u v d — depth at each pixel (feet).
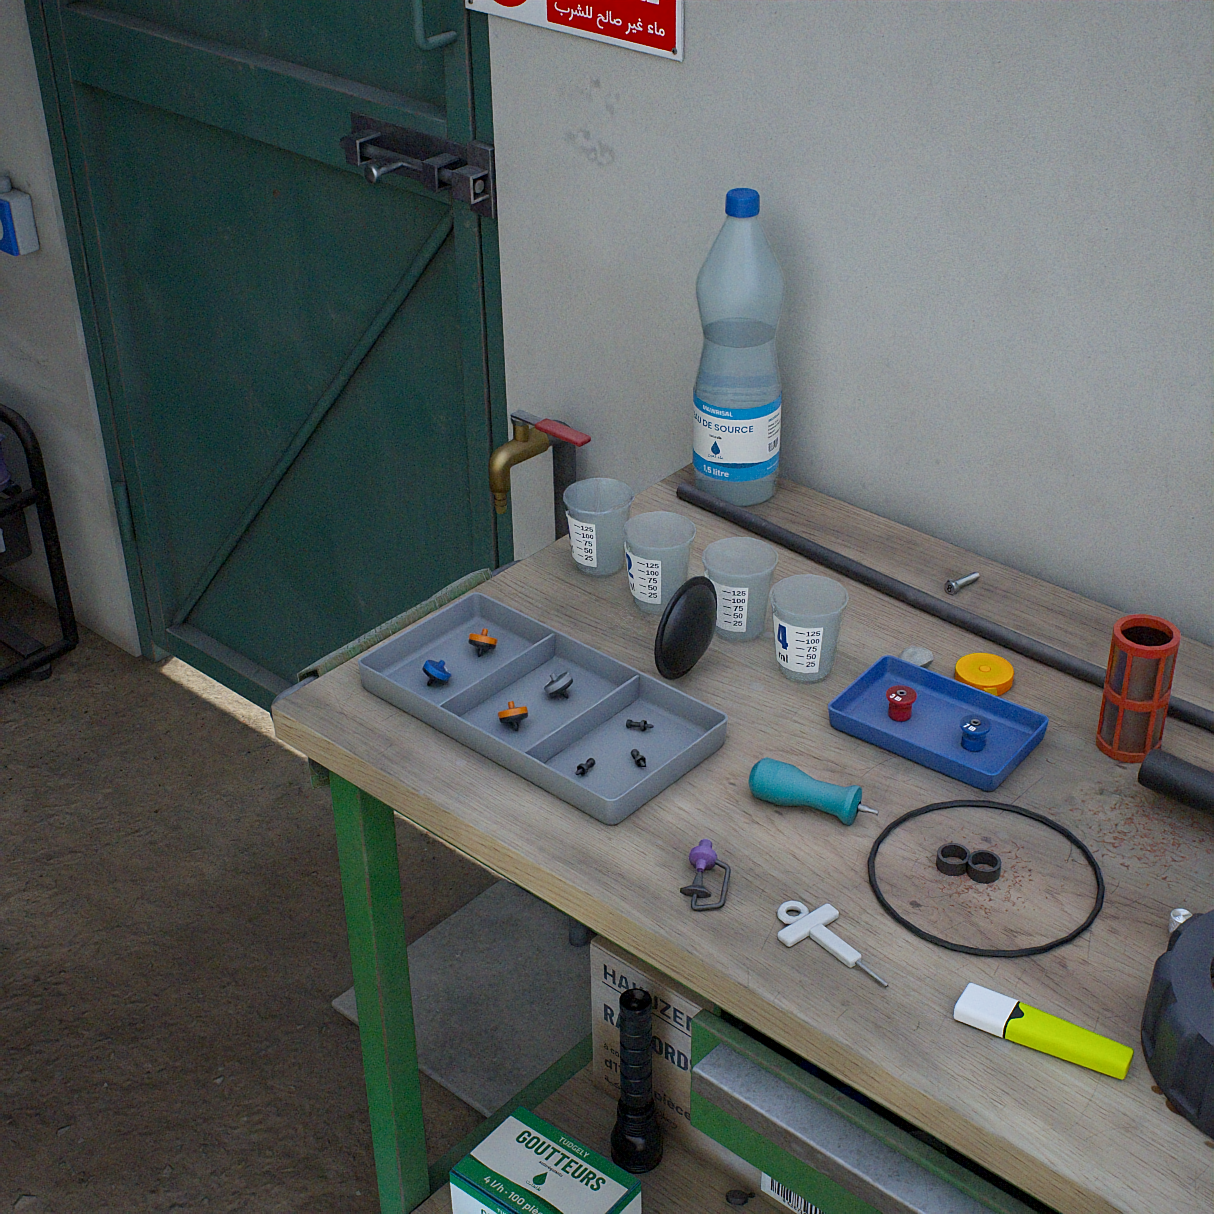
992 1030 4.257
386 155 7.134
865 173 5.771
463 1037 7.988
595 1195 6.144
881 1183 4.281
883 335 5.988
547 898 4.831
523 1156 6.283
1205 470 5.408
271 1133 7.615
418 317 7.765
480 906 8.671
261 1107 7.730
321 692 5.428
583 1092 6.911
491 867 5.138
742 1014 4.472
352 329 8.104
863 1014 4.335
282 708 5.365
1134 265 5.285
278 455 8.911
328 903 8.761
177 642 10.145
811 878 4.729
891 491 6.241
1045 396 5.671
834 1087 4.753
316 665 5.758
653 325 6.661
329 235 7.936
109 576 10.283
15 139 9.028
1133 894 4.663
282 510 9.091
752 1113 4.488
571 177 6.627
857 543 6.079
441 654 5.565
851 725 5.188
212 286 8.686
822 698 5.371
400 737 5.243
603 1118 6.807
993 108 5.377
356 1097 7.768
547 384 7.177
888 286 5.893
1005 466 5.882
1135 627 5.051
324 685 5.457
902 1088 4.183
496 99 6.715
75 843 9.146
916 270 5.796
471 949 8.435
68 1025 8.131
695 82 6.070
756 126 5.978
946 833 4.868
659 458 6.930
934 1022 4.311
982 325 5.716
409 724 5.293
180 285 8.863
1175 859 4.771
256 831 9.203
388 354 8.007
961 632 5.642
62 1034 8.087
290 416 8.704
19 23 8.581
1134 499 5.612
